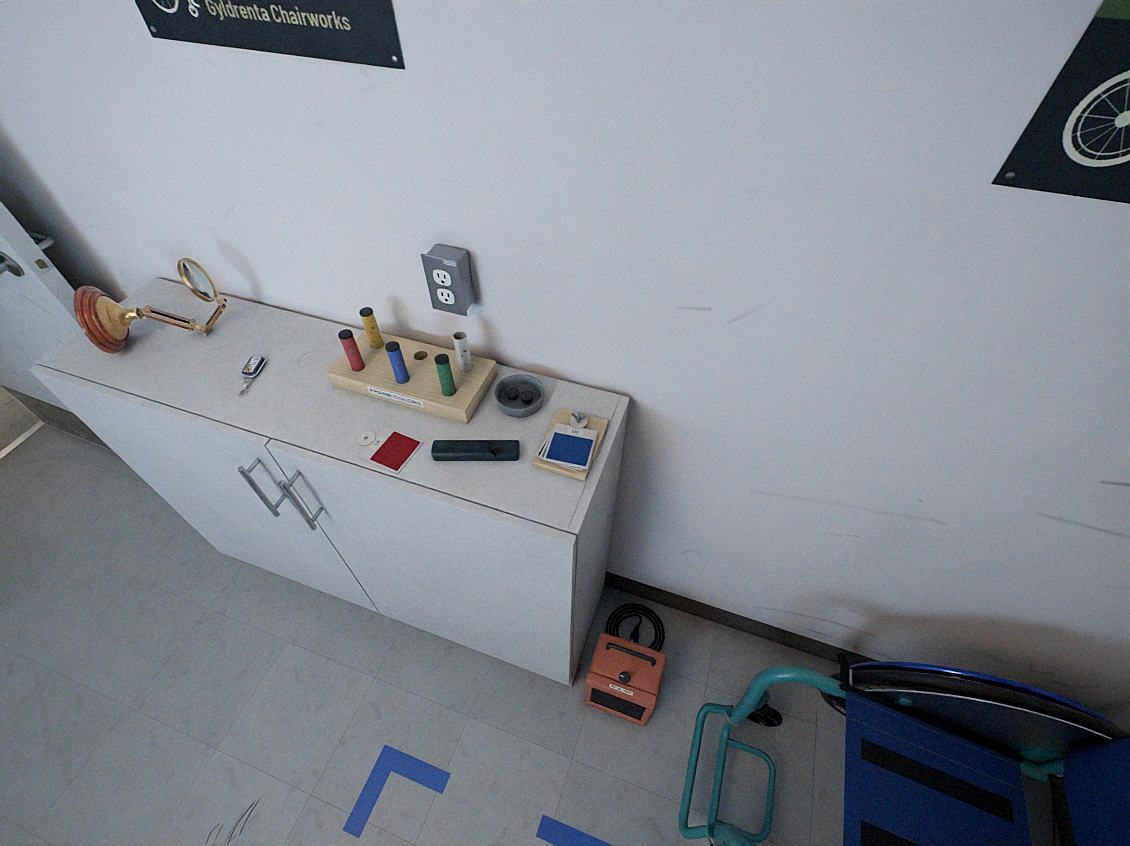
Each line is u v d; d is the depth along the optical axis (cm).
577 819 137.0
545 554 92.7
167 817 137.7
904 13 54.1
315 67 79.7
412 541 109.6
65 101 101.7
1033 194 61.4
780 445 103.6
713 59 62.4
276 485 112.8
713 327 89.2
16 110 108.0
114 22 85.7
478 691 156.3
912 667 114.7
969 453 90.2
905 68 57.2
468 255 95.4
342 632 167.2
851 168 65.7
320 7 72.9
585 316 96.8
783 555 130.0
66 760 145.8
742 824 136.2
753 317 85.3
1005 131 58.2
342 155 89.4
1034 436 83.7
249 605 172.8
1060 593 107.1
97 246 133.5
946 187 63.7
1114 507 88.2
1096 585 102.2
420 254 99.4
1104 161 57.0
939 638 133.2
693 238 79.1
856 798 100.5
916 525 106.9
